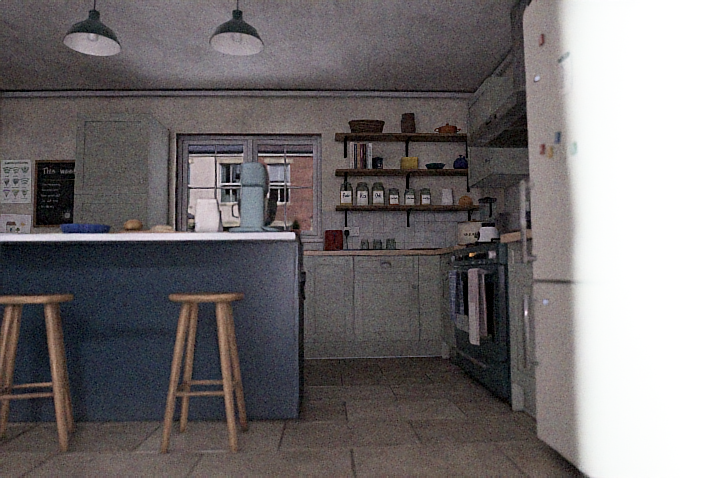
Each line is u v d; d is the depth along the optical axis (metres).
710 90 0.163
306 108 5.065
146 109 4.975
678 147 0.179
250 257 2.621
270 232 2.410
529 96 2.175
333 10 3.508
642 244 0.201
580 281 1.880
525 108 2.898
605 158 0.228
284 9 3.484
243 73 4.604
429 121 5.126
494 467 1.897
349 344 4.421
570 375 1.818
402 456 2.031
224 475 1.847
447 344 4.344
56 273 2.560
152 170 4.471
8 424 2.454
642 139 0.201
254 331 2.597
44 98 4.926
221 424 2.488
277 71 4.572
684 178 0.176
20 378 2.515
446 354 4.338
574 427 1.785
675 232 0.181
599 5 0.230
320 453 2.075
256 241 2.532
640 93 0.201
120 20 3.580
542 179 2.054
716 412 0.161
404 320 4.405
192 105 5.003
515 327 2.633
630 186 0.209
